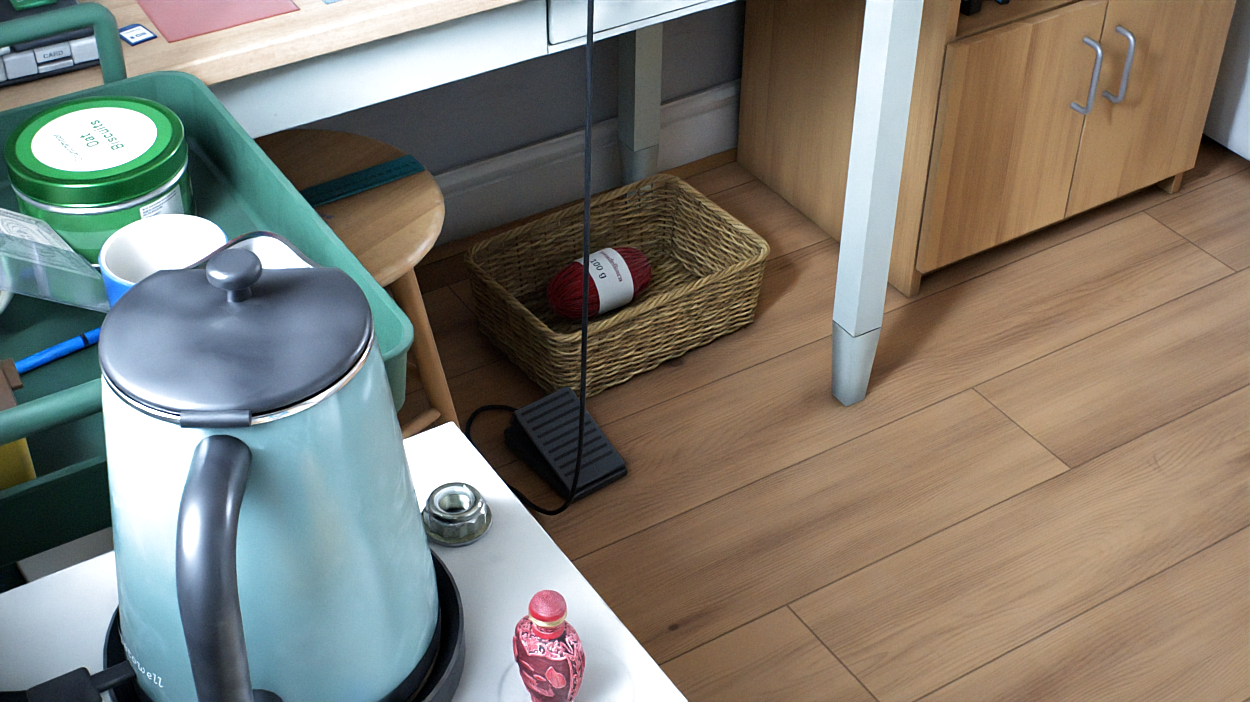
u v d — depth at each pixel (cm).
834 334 219.9
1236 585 199.8
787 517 207.9
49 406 92.3
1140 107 245.3
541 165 252.0
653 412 222.9
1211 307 242.2
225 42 145.6
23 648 89.5
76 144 122.0
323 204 178.7
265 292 76.5
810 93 247.3
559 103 249.5
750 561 201.9
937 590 198.6
